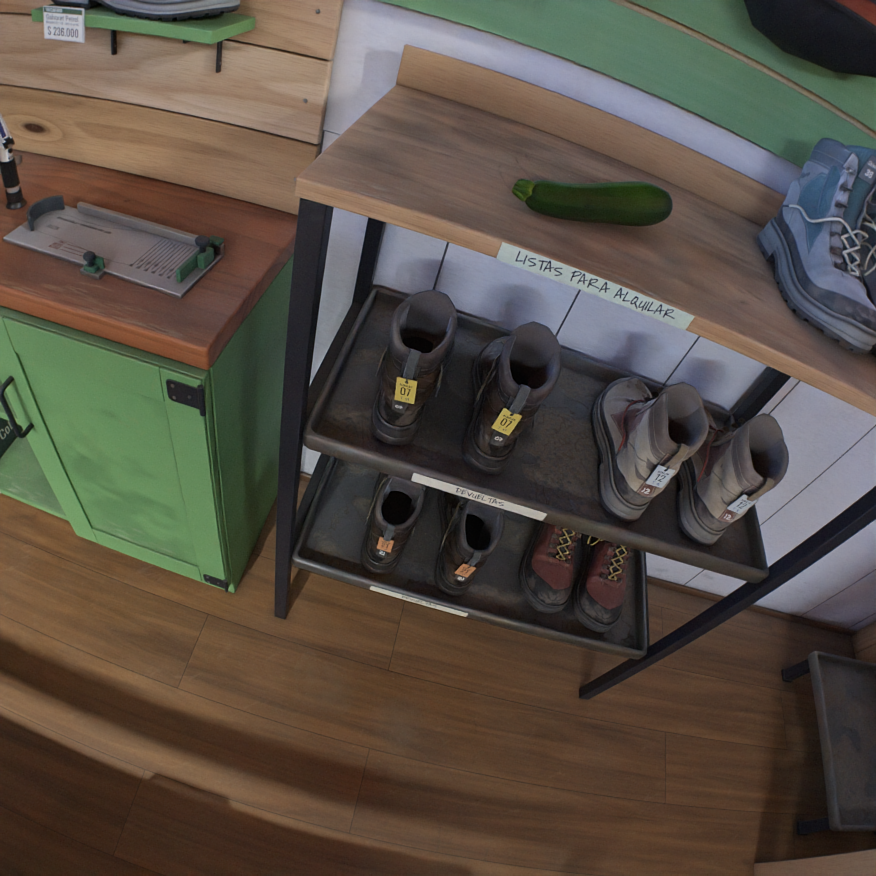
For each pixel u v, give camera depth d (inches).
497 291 38.94
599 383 40.63
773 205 28.96
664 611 61.39
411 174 20.75
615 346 40.41
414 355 26.54
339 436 31.32
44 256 27.88
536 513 30.71
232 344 30.00
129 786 37.45
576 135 28.84
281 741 43.28
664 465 28.63
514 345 29.20
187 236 30.53
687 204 28.02
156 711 41.83
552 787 46.07
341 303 42.21
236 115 31.20
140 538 43.95
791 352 20.24
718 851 44.55
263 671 46.65
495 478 32.31
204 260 29.39
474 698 49.98
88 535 45.77
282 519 36.18
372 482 48.20
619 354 40.87
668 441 27.90
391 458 29.88
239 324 30.06
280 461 31.33
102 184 33.73
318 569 41.00
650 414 29.53
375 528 39.55
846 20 16.94
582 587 44.86
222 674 45.46
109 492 39.03
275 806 39.81
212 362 27.79
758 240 27.23
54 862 31.94
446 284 39.30
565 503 32.46
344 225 37.09
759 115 25.62
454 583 41.89
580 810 45.15
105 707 40.67
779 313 22.34
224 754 41.31
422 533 46.25
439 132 24.70
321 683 47.38
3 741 36.07
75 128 32.75
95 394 30.26
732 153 28.26
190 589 49.43
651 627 59.59
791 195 24.83
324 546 43.18
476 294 39.46
